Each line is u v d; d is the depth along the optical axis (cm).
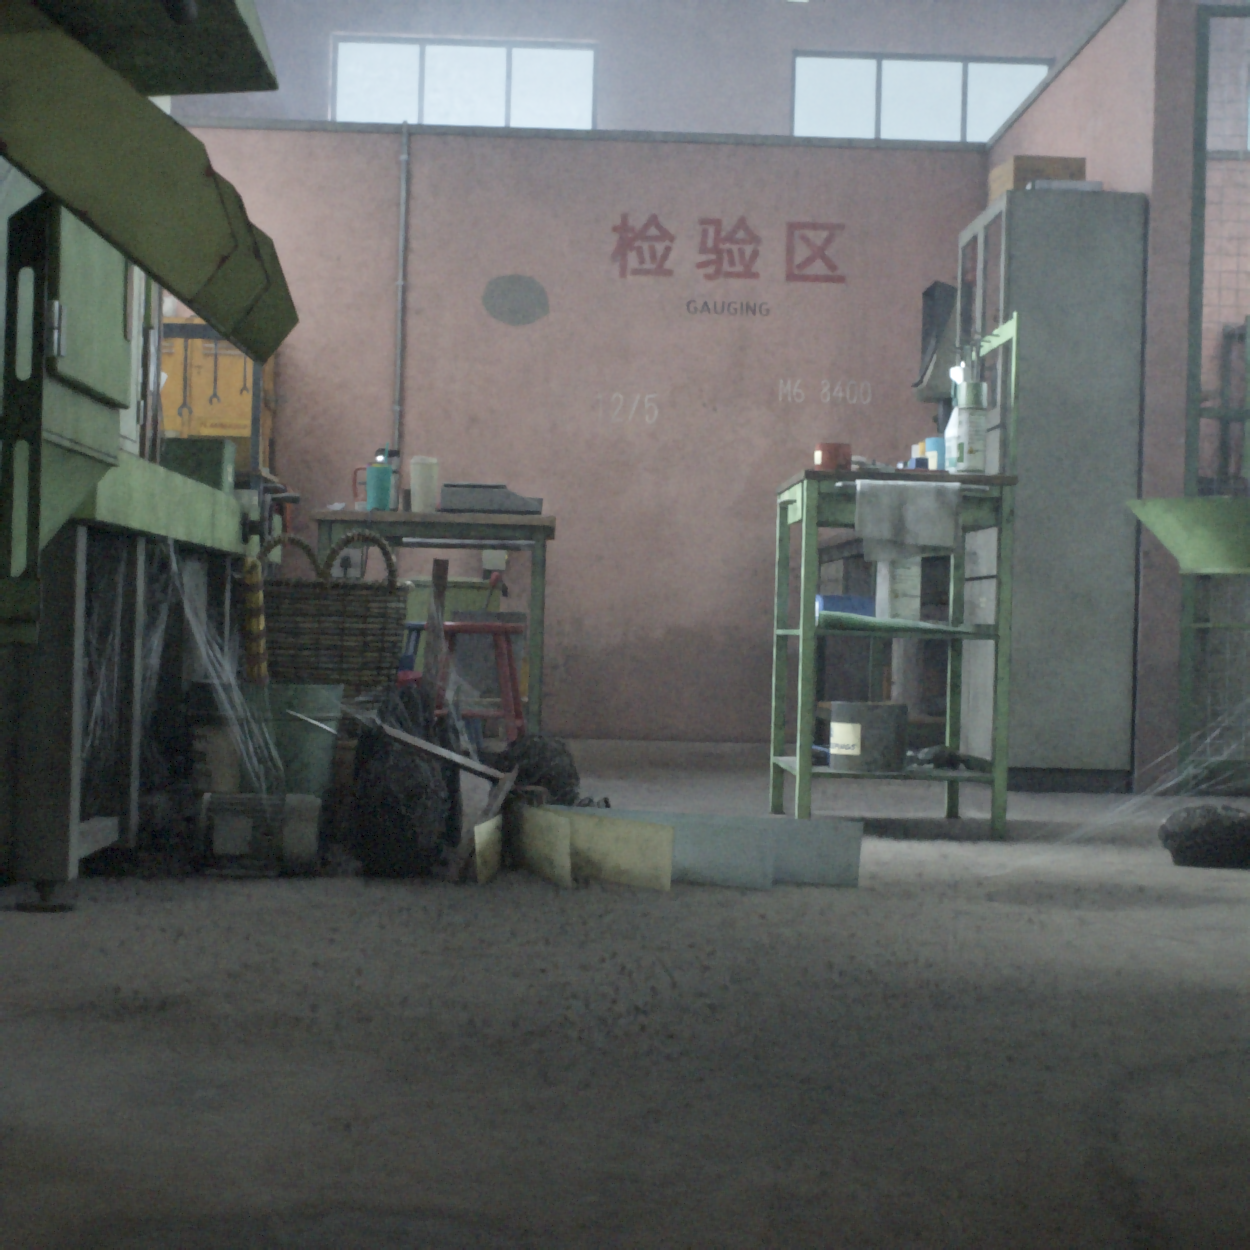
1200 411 776.9
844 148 1074.6
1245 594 788.3
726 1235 195.0
